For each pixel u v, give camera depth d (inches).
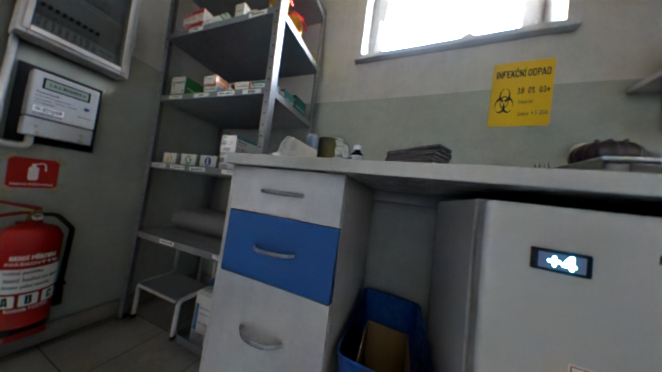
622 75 29.70
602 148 20.32
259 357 21.28
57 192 33.19
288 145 21.92
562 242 13.79
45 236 28.84
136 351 33.73
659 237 12.28
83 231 36.31
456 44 36.83
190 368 31.81
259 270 22.28
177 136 48.38
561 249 13.78
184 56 48.25
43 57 30.51
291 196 20.53
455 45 37.06
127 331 37.60
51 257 29.68
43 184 31.81
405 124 39.99
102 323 38.83
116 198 39.76
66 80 31.39
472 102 36.14
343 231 20.79
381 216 40.15
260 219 22.86
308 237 20.40
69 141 32.41
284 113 39.28
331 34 48.14
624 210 20.36
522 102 33.54
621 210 20.70
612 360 12.55
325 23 47.24
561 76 32.15
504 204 15.09
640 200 13.57
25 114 28.59
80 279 36.67
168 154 42.77
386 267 39.00
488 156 34.56
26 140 29.16
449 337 21.55
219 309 23.85
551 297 13.77
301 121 42.37
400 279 37.92
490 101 35.13
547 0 38.32
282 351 20.37
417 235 37.46
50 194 32.57
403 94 40.67
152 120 43.65
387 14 49.40
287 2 36.74
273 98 32.51
